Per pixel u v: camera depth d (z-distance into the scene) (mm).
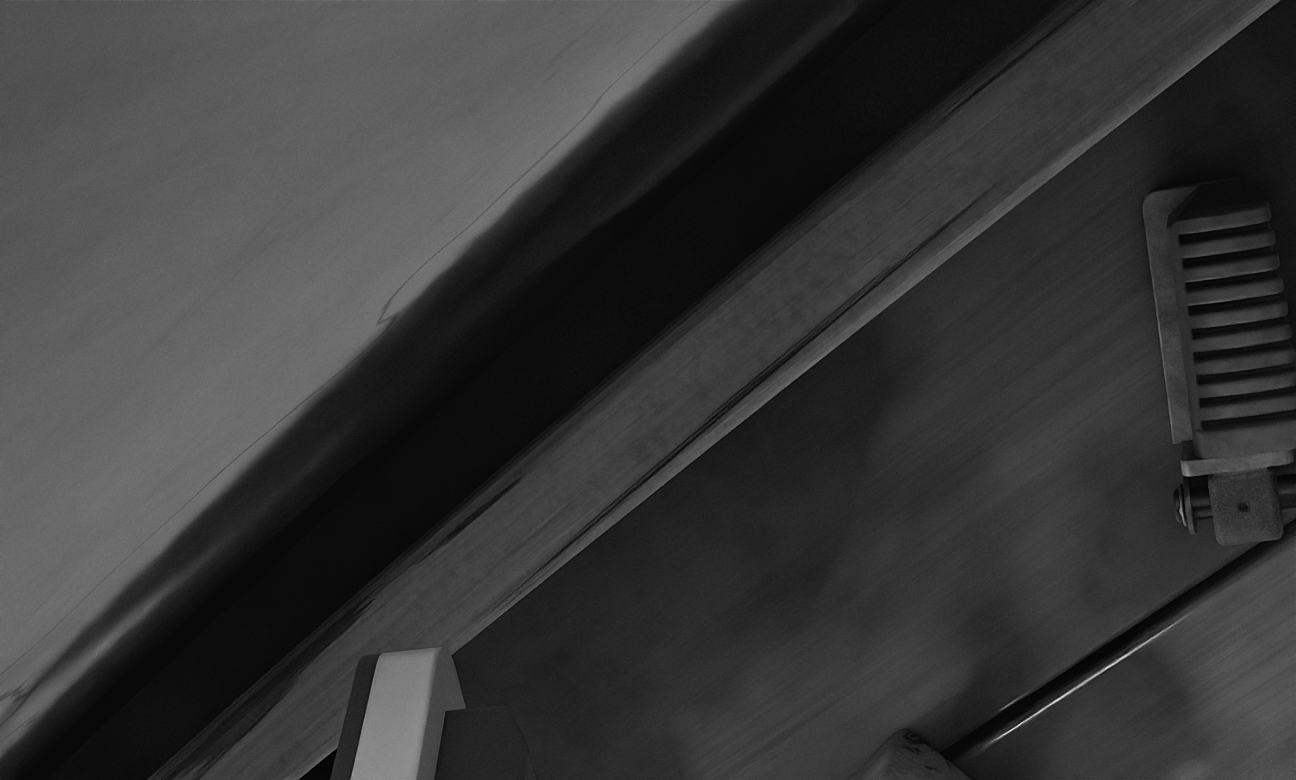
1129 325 517
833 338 446
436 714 136
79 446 270
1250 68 479
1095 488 539
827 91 1273
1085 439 534
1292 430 492
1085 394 528
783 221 1321
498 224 485
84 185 153
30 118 127
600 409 469
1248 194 476
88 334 208
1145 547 543
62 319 191
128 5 123
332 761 654
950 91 470
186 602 920
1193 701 559
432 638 511
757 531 573
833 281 440
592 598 598
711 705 603
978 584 561
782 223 1321
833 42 1015
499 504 488
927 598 567
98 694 1024
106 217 169
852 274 438
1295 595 536
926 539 560
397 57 208
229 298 264
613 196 742
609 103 432
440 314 595
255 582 1565
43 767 1299
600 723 617
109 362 233
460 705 146
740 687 597
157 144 161
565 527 485
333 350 438
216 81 158
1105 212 505
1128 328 517
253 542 941
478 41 238
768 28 573
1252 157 488
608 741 619
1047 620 560
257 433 464
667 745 614
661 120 584
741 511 571
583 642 605
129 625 706
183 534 552
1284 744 557
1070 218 509
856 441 552
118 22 124
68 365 214
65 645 553
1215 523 512
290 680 530
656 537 583
